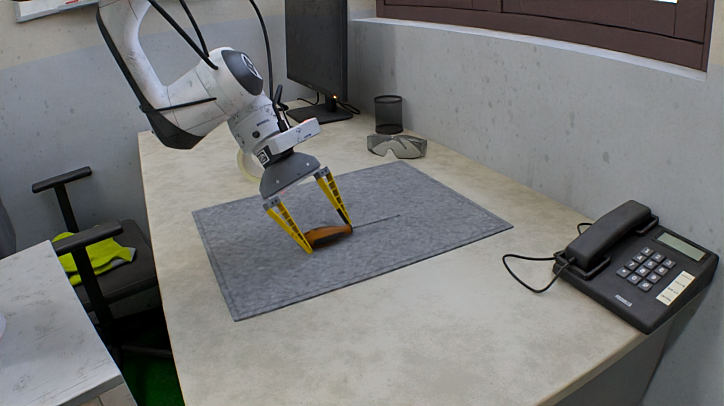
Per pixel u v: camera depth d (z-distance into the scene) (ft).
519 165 3.261
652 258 2.029
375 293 2.237
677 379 2.297
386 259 2.474
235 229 2.866
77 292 3.916
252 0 2.624
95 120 4.938
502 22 3.455
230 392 1.700
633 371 2.141
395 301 2.172
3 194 4.668
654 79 2.110
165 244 2.765
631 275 1.983
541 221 2.753
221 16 5.175
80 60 4.615
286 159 2.578
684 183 2.090
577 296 2.082
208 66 2.155
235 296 2.245
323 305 2.176
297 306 2.178
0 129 4.417
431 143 4.114
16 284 2.166
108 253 4.402
